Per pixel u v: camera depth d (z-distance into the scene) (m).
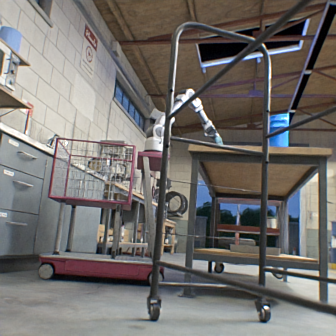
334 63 7.401
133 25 5.515
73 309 1.452
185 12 5.343
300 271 5.671
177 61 6.683
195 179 2.173
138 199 5.249
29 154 2.474
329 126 10.000
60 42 4.104
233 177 2.915
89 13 4.834
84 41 4.692
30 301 1.543
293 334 1.329
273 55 6.831
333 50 6.881
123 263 2.309
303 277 1.323
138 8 5.151
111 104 5.751
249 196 3.746
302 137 10.073
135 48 5.891
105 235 4.050
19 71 3.380
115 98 5.828
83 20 4.666
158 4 5.112
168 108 1.550
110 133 5.753
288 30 6.201
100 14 5.300
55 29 3.988
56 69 4.047
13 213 2.389
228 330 1.309
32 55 3.576
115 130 5.973
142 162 2.674
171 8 5.224
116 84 6.300
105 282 2.379
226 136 10.481
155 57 6.470
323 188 2.027
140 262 2.317
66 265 2.273
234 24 5.402
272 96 7.204
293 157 2.099
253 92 7.350
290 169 2.464
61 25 4.112
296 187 2.918
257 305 1.541
